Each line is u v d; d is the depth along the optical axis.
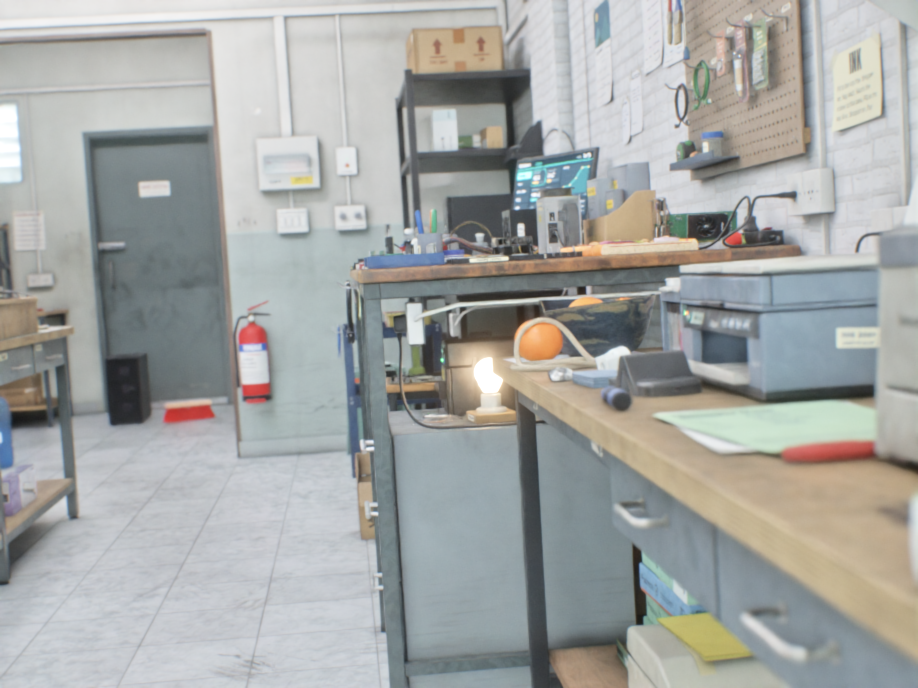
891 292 0.938
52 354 4.653
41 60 8.712
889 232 0.937
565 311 2.120
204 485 5.557
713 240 2.784
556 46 4.734
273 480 5.584
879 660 0.733
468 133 6.321
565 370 1.788
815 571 0.731
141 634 3.262
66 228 8.808
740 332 1.461
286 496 5.164
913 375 0.907
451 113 5.385
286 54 6.214
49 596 3.719
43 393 8.875
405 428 2.575
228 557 4.101
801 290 1.380
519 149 5.130
